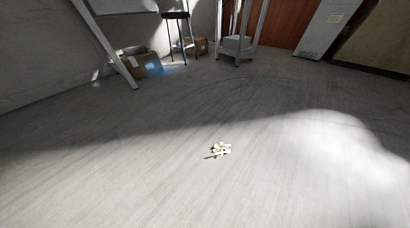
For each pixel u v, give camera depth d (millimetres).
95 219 318
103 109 684
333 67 1092
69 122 609
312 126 553
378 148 458
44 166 432
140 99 751
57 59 772
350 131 526
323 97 728
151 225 309
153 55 925
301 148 469
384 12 742
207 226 307
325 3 916
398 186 355
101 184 385
